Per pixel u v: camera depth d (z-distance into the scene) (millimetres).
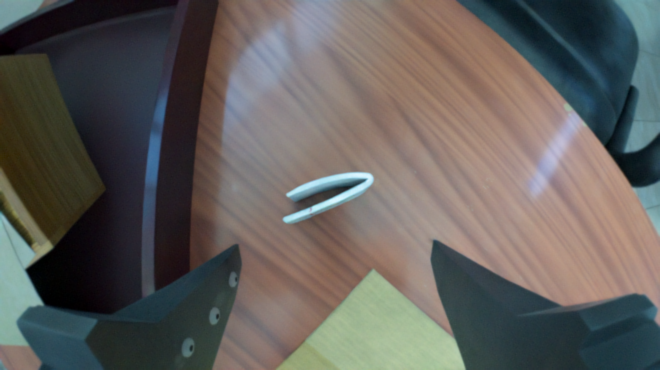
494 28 442
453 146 198
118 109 196
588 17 438
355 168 197
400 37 207
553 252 190
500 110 201
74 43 204
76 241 186
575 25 433
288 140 199
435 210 194
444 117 201
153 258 145
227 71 205
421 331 181
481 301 84
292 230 193
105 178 190
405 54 206
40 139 134
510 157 198
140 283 183
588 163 197
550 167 197
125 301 181
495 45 207
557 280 188
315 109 202
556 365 50
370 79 204
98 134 194
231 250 117
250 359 185
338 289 189
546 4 438
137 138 193
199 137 200
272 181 197
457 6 211
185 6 160
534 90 203
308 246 192
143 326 63
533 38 429
